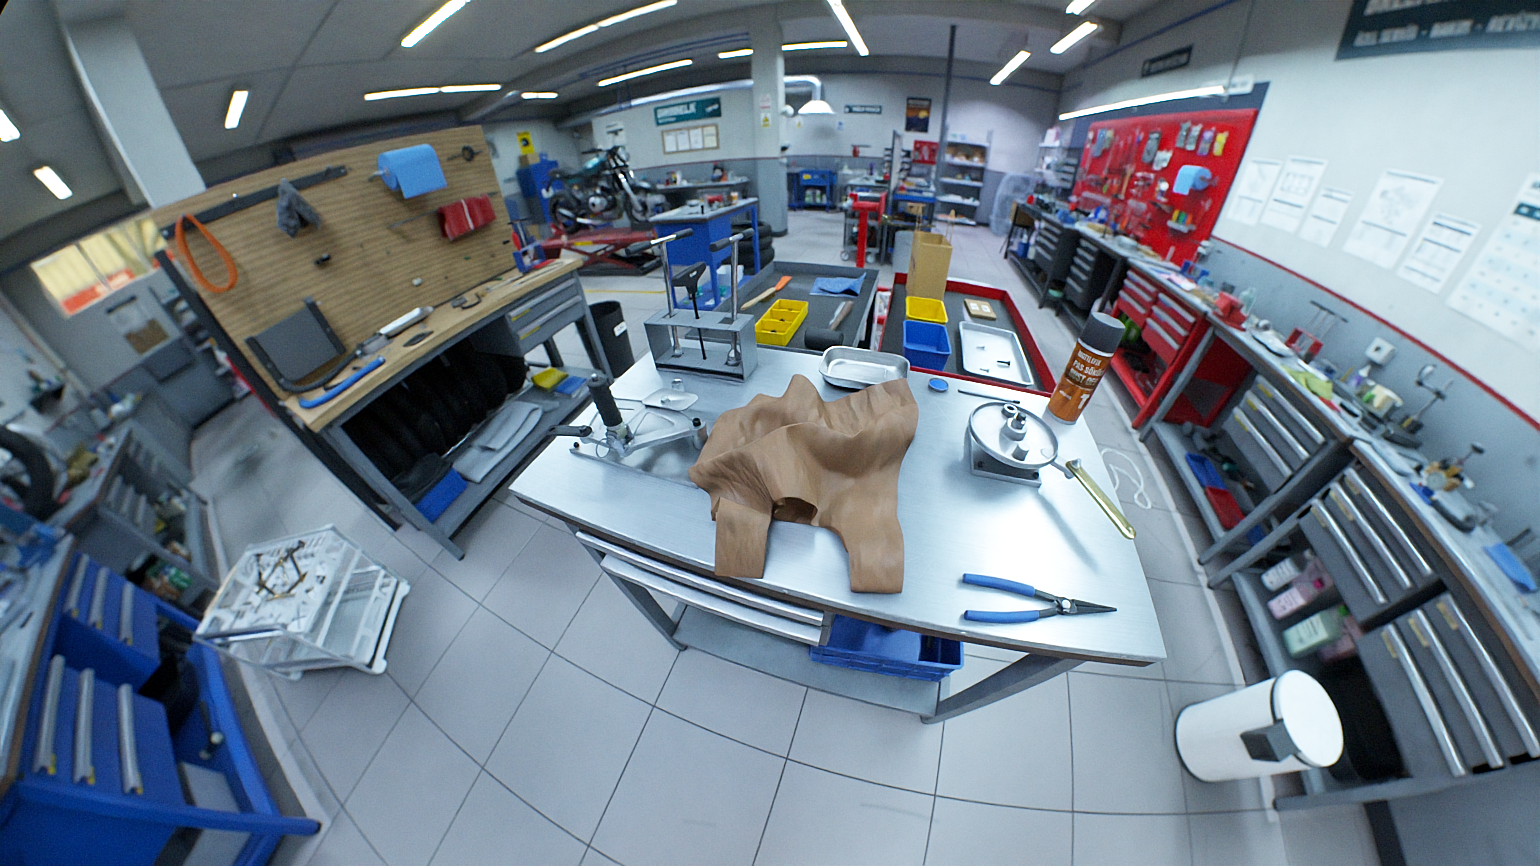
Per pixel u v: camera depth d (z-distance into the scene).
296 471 1.713
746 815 0.759
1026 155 5.618
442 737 0.805
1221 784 0.588
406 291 1.198
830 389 0.662
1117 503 0.445
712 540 0.433
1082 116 3.375
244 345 0.641
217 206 0.451
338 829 0.503
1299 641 0.665
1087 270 2.512
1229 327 1.131
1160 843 0.536
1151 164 2.192
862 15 3.031
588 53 3.900
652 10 2.903
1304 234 0.940
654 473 0.503
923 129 5.961
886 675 0.907
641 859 0.655
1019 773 0.780
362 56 1.819
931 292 1.107
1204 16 1.177
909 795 0.780
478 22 2.197
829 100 6.071
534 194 6.979
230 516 1.344
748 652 0.968
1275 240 1.127
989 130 5.562
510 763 0.793
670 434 0.503
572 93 6.258
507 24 2.452
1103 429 1.900
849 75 5.632
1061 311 3.307
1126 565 0.372
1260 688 0.546
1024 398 0.639
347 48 1.577
